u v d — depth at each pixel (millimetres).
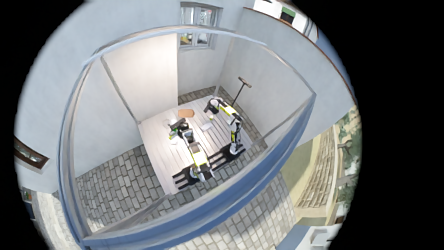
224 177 1788
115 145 1514
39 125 296
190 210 83
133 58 627
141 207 1513
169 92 1196
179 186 984
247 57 1485
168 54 747
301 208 1226
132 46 526
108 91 753
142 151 1890
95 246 53
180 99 2411
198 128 1235
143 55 649
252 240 1284
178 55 1482
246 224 1440
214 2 574
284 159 105
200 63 1828
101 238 59
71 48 189
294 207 1462
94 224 1196
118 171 1707
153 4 254
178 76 1930
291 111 1224
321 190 927
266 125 1917
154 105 1266
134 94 966
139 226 87
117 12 193
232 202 91
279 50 819
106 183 1592
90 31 199
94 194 1466
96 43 322
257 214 1507
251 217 1494
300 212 1234
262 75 1443
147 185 1666
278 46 780
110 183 1603
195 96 2476
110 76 557
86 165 1431
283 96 1258
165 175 1017
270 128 1840
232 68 2010
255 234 1331
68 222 51
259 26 762
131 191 1599
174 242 69
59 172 79
